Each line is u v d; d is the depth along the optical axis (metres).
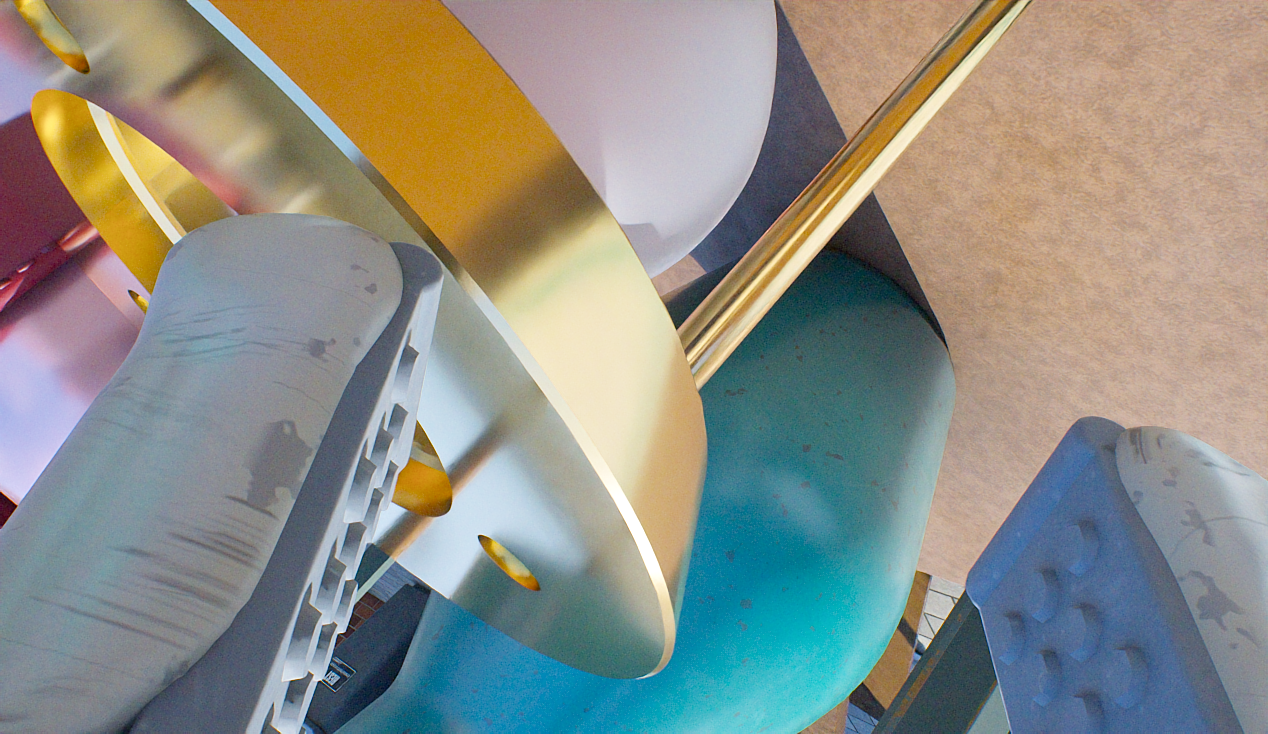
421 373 0.063
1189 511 0.059
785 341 0.302
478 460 0.094
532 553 0.104
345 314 0.053
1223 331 0.268
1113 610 0.058
